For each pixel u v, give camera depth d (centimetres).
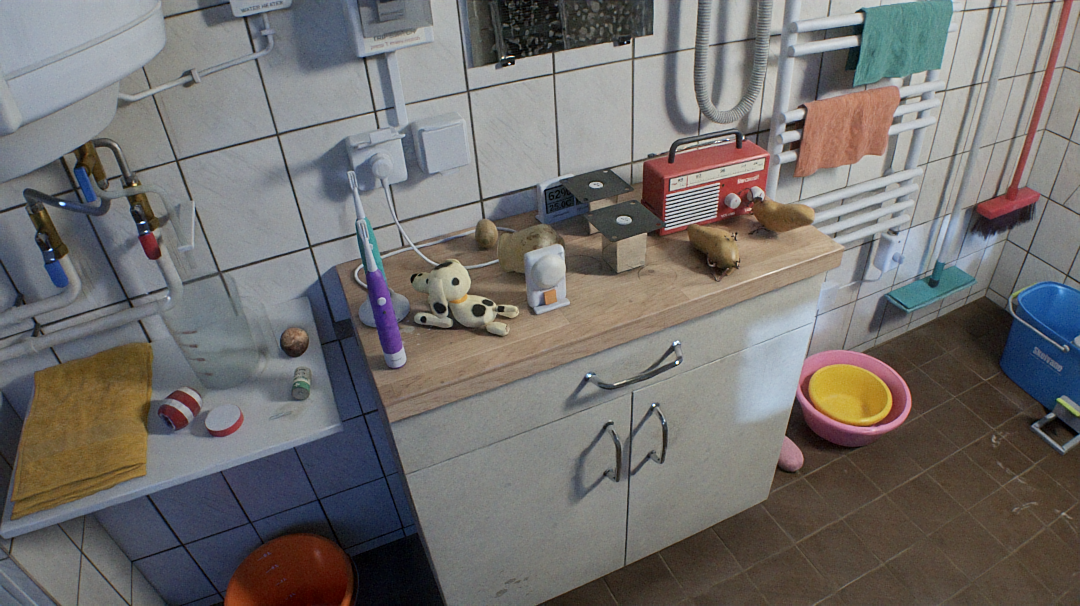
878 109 134.7
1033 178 194.5
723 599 145.6
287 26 91.1
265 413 93.1
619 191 111.7
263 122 97.2
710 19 112.4
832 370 188.7
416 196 114.8
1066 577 138.3
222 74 91.0
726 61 125.2
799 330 122.6
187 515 132.1
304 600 148.0
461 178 116.4
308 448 135.8
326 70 97.0
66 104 52.8
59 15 49.5
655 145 129.5
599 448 116.8
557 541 128.3
